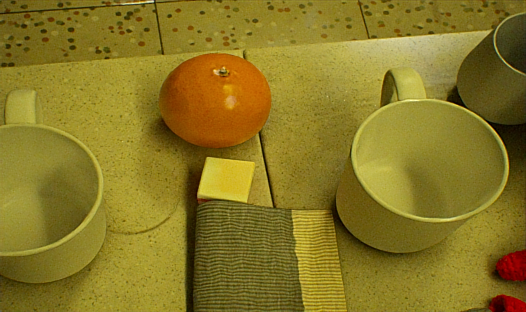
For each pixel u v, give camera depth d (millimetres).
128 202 579
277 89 626
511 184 606
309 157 604
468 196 554
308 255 567
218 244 546
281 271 553
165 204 580
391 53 647
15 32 1722
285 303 544
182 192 585
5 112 498
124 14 1760
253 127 569
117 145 597
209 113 550
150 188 585
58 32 1729
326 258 568
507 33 605
